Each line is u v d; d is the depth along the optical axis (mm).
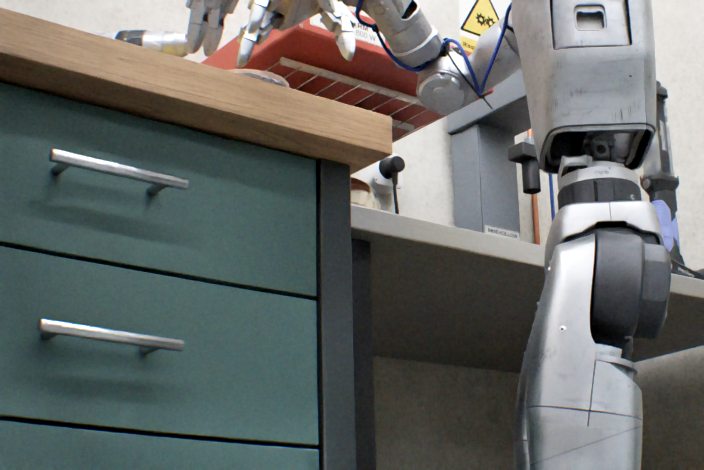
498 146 2277
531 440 1014
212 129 1180
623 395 1010
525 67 1277
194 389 1082
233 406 1106
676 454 2156
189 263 1120
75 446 981
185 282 1111
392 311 1749
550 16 1210
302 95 1212
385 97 1828
